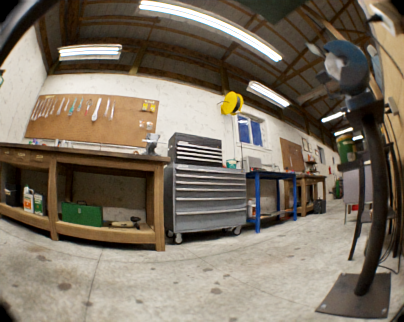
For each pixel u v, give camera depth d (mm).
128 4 1493
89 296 356
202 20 1413
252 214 2437
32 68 717
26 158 744
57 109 1427
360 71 224
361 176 615
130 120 2027
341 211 2221
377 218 259
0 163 454
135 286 612
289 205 3210
